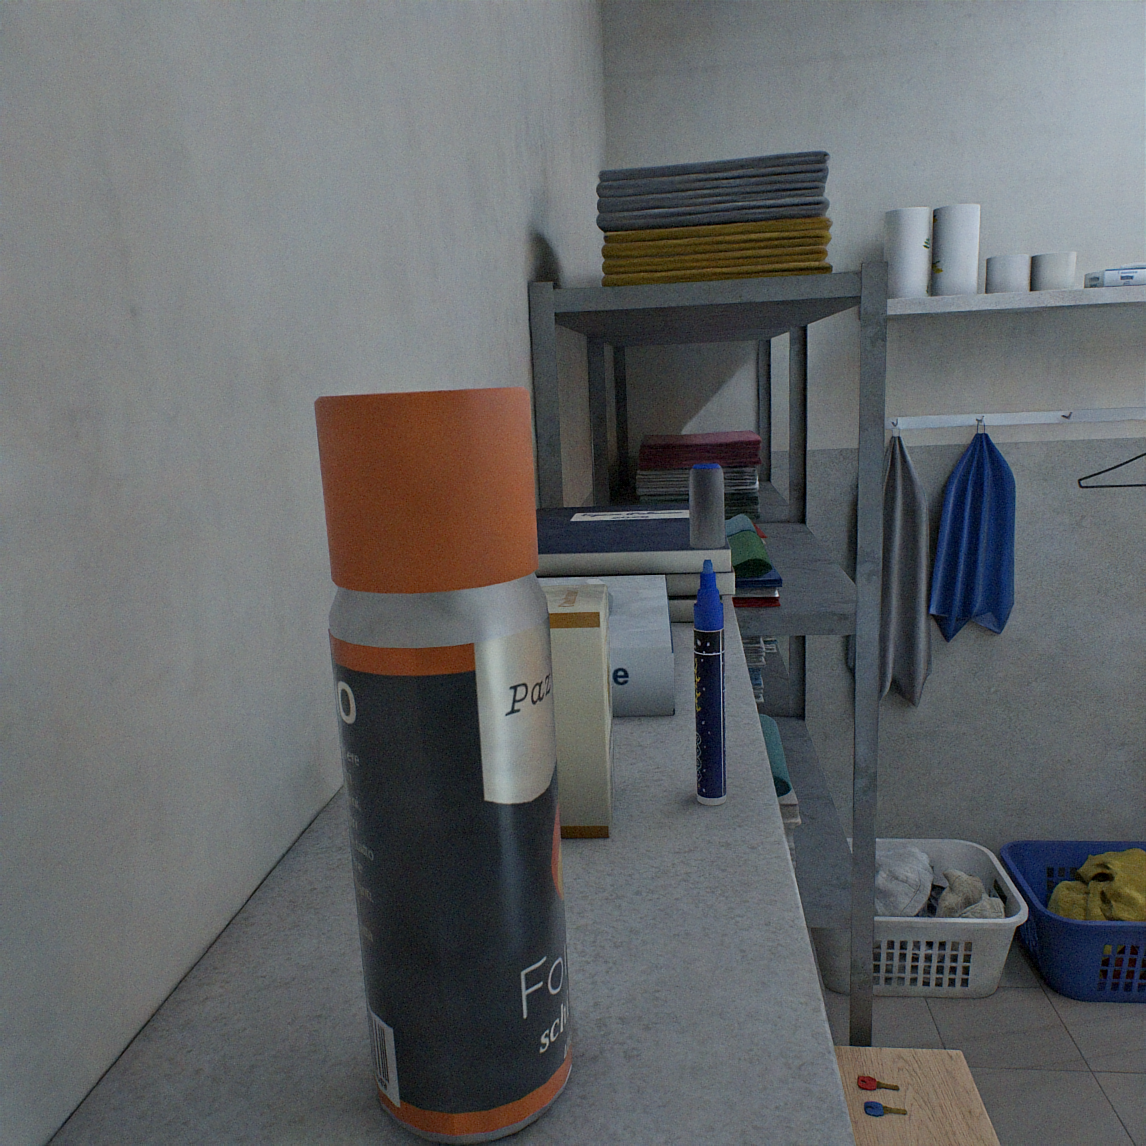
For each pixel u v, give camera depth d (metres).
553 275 1.500
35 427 0.291
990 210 2.626
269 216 0.461
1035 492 2.768
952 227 2.483
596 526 0.989
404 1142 0.280
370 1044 0.295
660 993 0.342
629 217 1.264
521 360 1.181
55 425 0.300
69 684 0.304
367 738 0.255
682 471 2.129
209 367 0.399
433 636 0.244
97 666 0.319
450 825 0.254
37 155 0.294
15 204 0.284
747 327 1.909
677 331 1.940
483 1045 0.269
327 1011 0.341
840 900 1.395
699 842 0.451
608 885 0.417
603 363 2.025
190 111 0.388
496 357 1.021
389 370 0.645
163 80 0.368
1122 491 2.741
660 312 1.320
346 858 0.452
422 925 0.261
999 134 2.585
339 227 0.556
